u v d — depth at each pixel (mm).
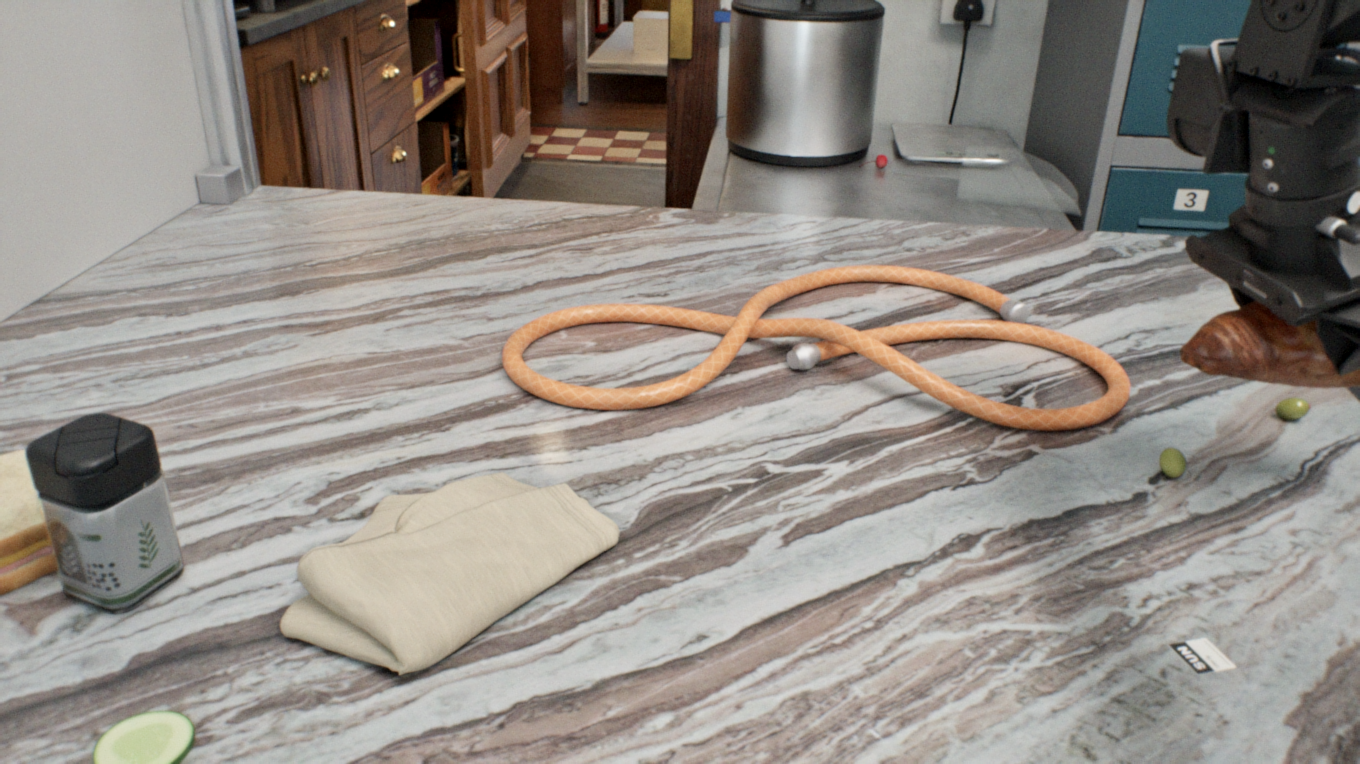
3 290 967
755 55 1578
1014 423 824
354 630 583
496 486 707
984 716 559
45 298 1018
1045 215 1445
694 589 647
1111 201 1489
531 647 598
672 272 1113
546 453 785
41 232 1012
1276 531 716
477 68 3617
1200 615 636
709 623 620
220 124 1284
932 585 656
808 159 1618
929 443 810
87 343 932
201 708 552
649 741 538
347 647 580
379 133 3037
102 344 931
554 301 1038
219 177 1262
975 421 842
